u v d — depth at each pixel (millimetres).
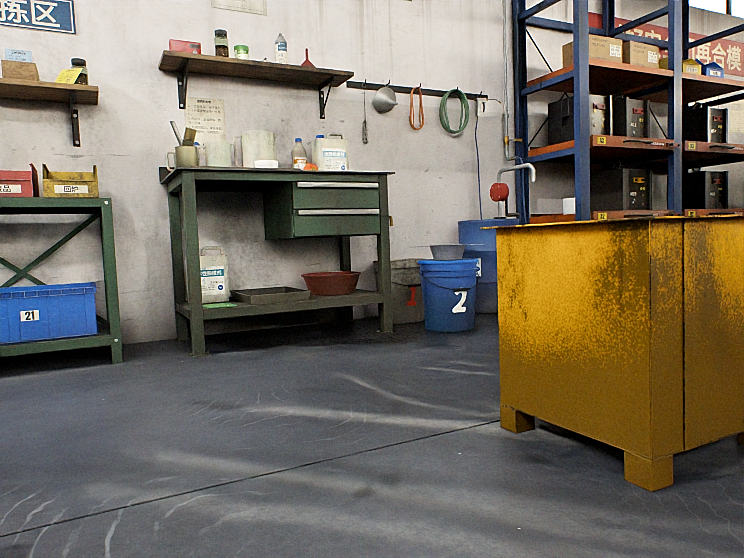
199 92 2956
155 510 1022
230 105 3032
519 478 1094
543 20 3942
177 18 2892
